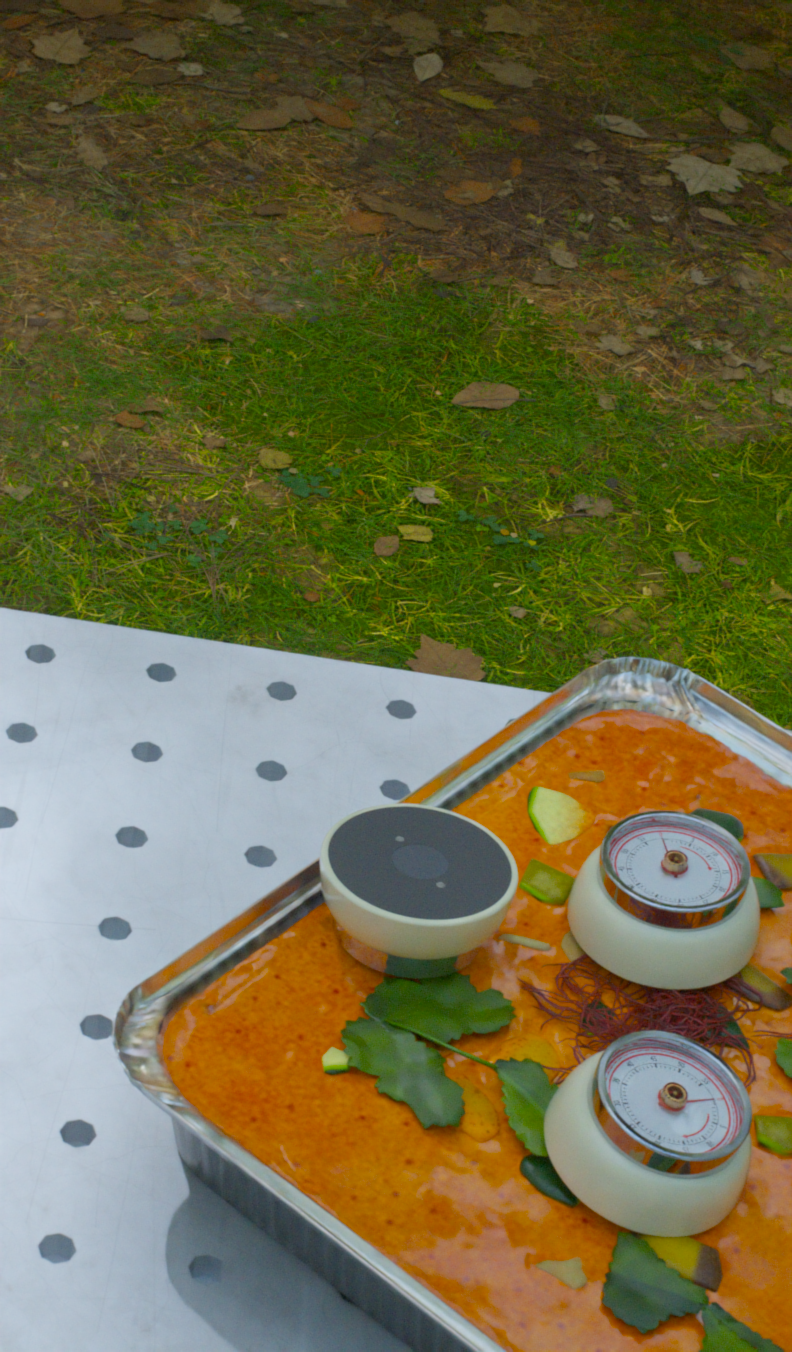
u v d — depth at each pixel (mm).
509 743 1075
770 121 3396
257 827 1091
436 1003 969
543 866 1031
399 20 3438
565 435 2815
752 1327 887
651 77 3431
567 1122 909
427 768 1134
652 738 1100
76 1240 927
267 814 1098
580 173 3223
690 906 975
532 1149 921
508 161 3218
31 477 2619
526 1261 893
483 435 2788
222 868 1071
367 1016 962
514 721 1075
